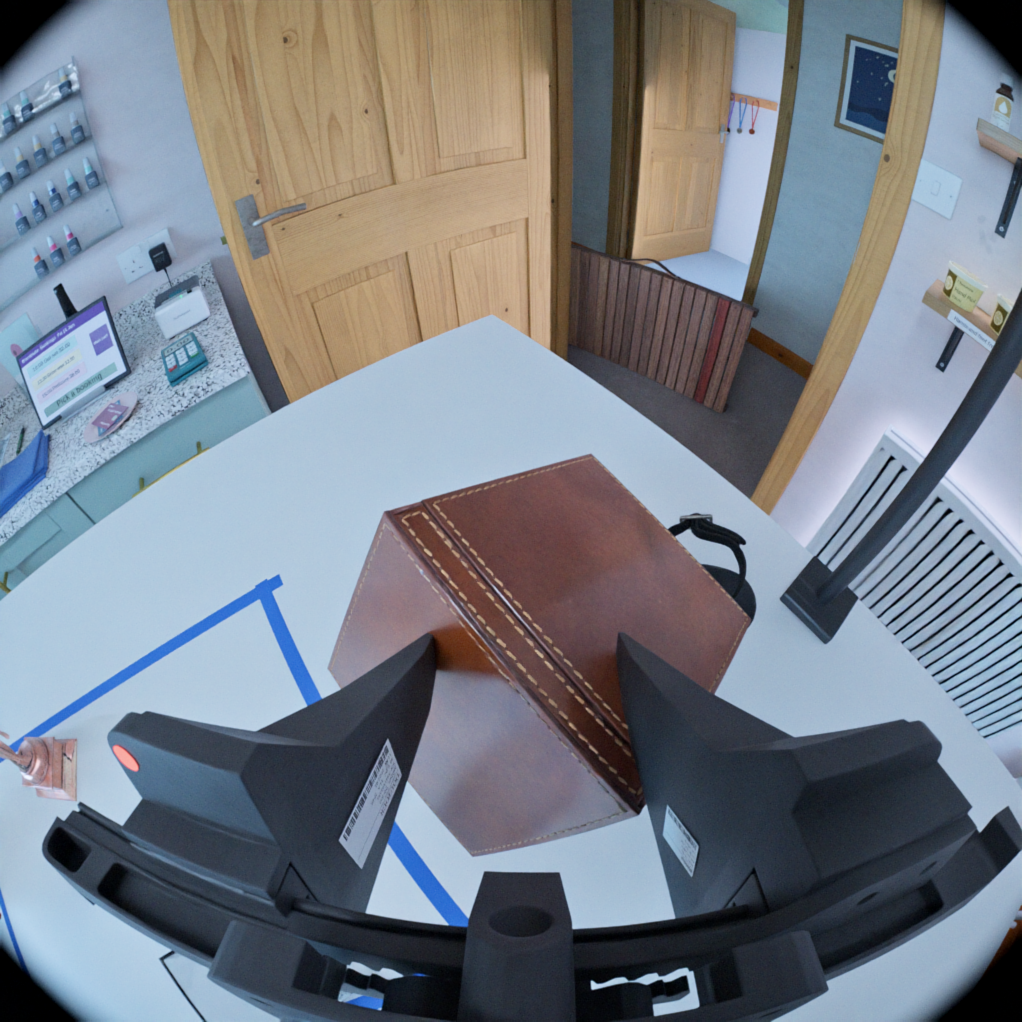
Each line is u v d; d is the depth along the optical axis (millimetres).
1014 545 493
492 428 479
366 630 143
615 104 1847
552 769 101
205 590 368
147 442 597
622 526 169
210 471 466
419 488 432
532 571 129
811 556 362
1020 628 483
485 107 866
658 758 84
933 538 650
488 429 478
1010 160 227
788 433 967
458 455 457
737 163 2406
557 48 833
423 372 550
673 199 2479
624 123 1923
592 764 92
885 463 703
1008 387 445
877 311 634
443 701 123
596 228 2611
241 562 387
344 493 433
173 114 553
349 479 444
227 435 698
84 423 577
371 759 77
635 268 1611
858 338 690
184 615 351
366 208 898
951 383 557
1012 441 473
